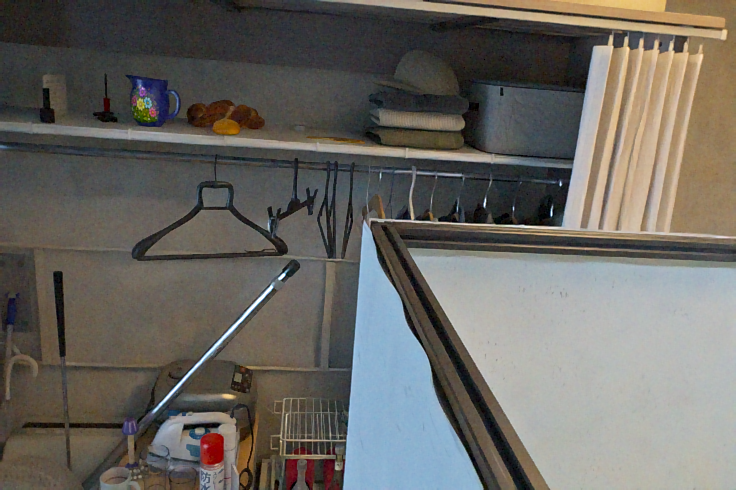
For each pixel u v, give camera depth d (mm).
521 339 968
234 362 2126
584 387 1002
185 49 1871
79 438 2038
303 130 1864
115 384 2194
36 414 2195
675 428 1045
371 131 1792
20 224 2000
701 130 2150
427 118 1660
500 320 953
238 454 1894
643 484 1074
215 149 1996
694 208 2233
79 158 1960
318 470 2154
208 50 1878
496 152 1702
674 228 2247
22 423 2095
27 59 1862
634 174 1398
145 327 2144
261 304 1735
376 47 1927
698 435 1061
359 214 2109
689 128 2144
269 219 1652
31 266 2042
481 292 933
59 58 1871
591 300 958
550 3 1244
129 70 1901
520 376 988
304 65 1920
